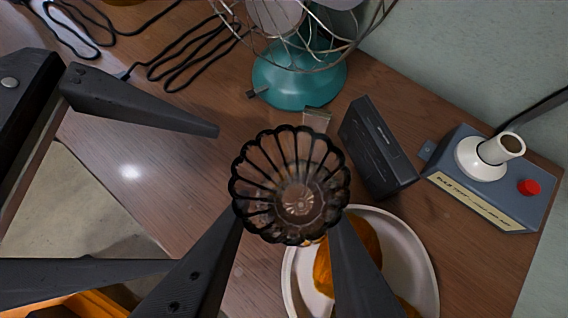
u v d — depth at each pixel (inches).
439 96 16.55
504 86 13.72
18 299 3.57
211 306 2.55
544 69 11.97
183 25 18.50
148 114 5.72
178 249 12.16
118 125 14.86
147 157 14.08
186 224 12.65
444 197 13.69
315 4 11.81
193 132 6.52
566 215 17.25
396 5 14.33
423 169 14.04
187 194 13.29
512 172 12.50
